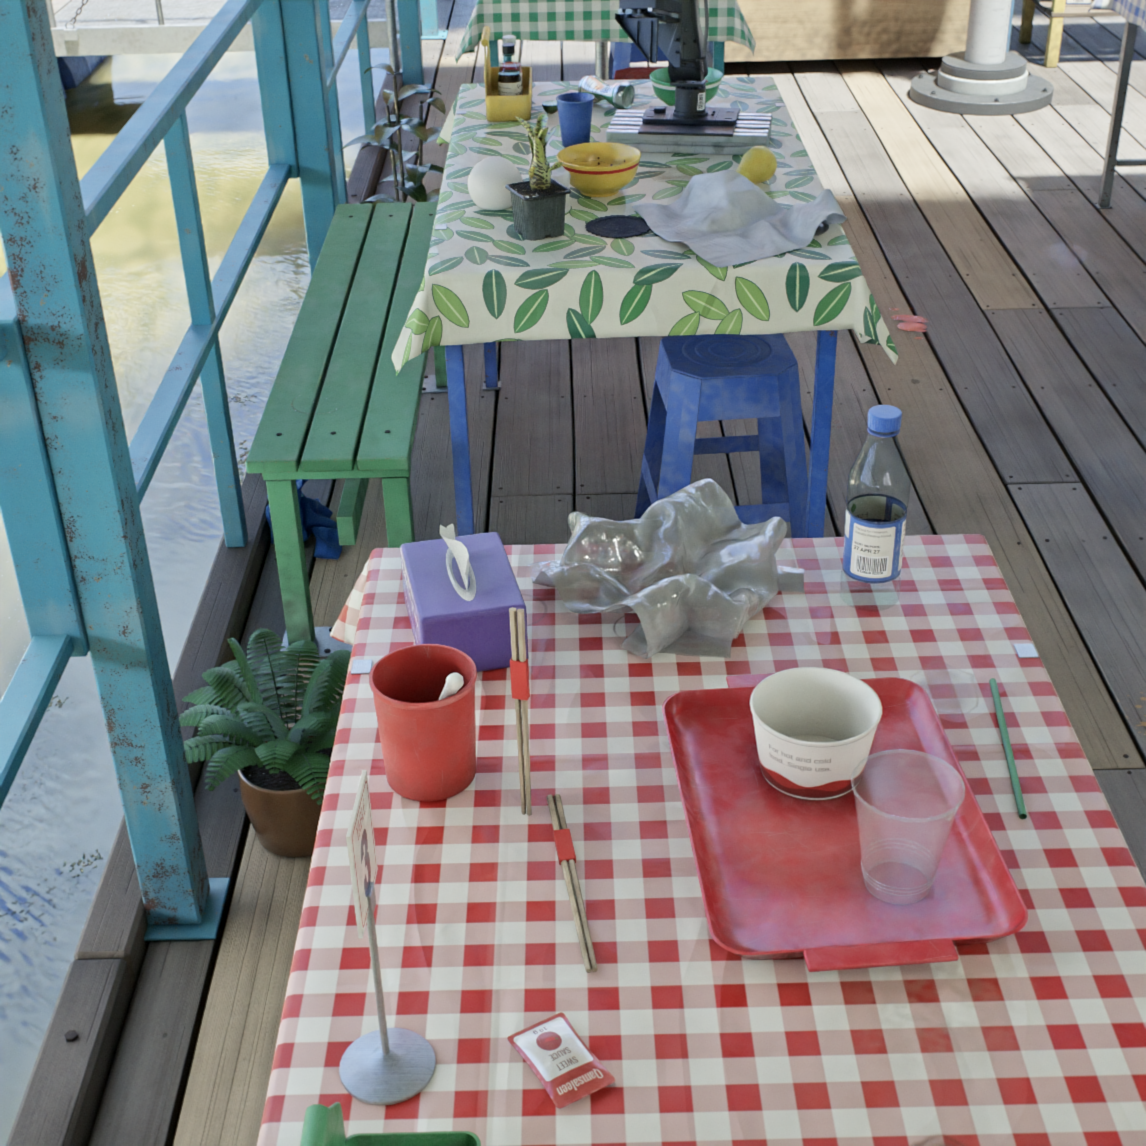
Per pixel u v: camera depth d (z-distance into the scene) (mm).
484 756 1524
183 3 7989
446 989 1268
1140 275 4567
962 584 1770
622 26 2679
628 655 1664
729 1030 1226
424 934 1321
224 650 2941
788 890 1350
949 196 5200
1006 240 4834
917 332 4248
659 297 2643
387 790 1483
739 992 1259
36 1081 2076
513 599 1620
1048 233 4878
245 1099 2107
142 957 2347
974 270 4630
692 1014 1241
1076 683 2872
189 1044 2194
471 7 7780
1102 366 4041
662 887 1363
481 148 3223
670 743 1494
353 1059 1200
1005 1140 1133
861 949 1262
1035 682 1608
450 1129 1152
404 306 3303
